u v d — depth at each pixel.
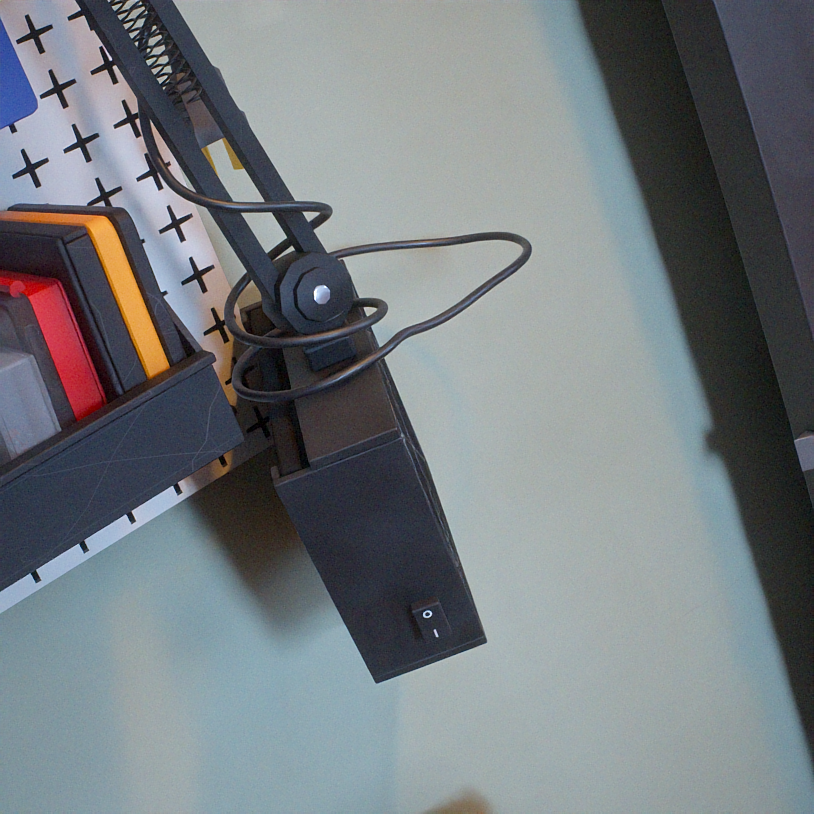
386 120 0.730
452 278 0.764
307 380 0.599
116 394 0.512
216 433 0.527
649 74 0.821
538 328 0.799
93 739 0.685
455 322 0.769
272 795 0.744
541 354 0.803
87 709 0.681
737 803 0.942
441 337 0.765
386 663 0.633
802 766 0.974
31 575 0.635
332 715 0.758
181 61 0.542
